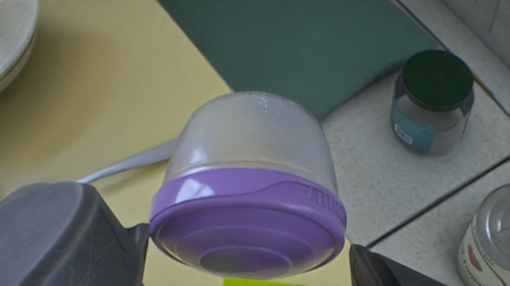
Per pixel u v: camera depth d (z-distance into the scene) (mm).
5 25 536
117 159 507
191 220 260
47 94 530
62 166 509
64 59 538
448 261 788
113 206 496
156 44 534
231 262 274
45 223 84
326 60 833
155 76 525
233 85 839
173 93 519
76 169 507
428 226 802
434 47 858
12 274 74
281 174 253
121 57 534
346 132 844
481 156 822
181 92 519
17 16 526
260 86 832
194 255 277
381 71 839
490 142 827
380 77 843
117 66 531
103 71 531
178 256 285
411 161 827
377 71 837
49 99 528
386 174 824
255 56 840
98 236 81
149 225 291
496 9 790
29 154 515
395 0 900
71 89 529
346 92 832
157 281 477
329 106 831
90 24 547
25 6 513
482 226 677
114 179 502
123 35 540
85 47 540
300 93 827
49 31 549
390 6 862
